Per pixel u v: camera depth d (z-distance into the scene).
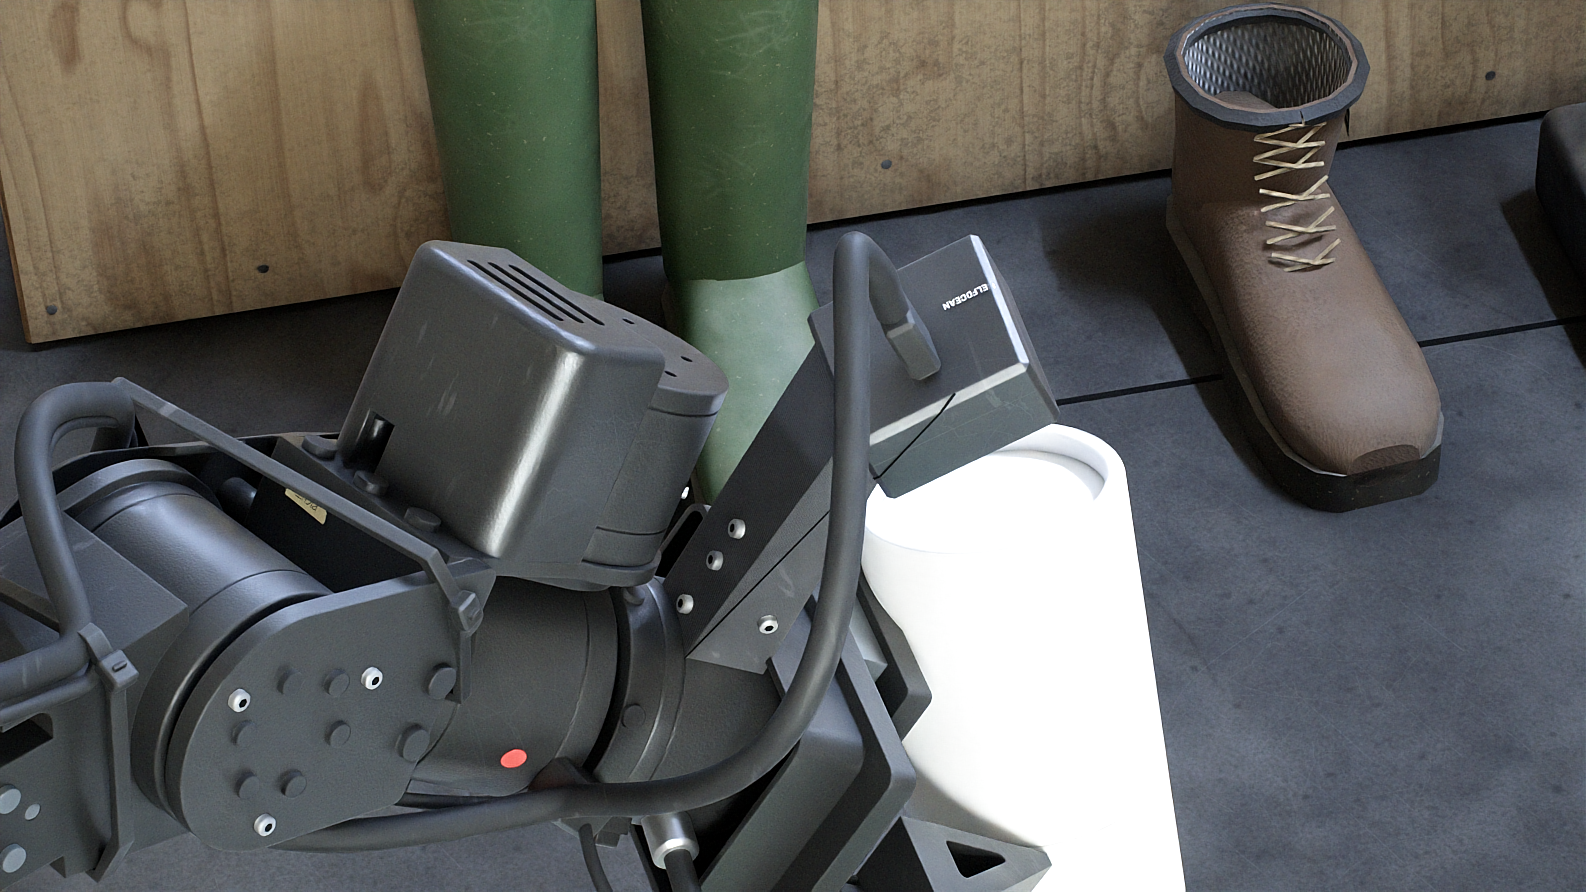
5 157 2.854
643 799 0.999
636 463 1.008
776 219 2.798
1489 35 3.035
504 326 0.984
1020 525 1.086
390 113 2.893
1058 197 3.048
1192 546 2.793
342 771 0.975
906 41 2.940
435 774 1.029
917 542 1.086
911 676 1.073
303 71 2.858
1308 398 2.794
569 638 1.028
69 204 2.887
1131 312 2.958
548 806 1.025
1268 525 2.805
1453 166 3.060
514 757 1.028
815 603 1.075
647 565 1.029
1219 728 2.677
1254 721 2.681
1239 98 2.937
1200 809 2.629
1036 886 1.107
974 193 3.033
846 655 1.064
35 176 2.868
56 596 0.922
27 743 0.926
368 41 2.854
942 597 1.073
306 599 0.952
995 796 1.096
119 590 0.943
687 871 1.050
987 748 1.090
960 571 1.068
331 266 2.962
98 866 0.956
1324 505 2.810
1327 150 2.862
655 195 2.979
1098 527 1.074
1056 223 3.028
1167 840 1.124
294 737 0.958
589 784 1.023
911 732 1.102
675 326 2.914
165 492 0.975
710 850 1.089
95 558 0.950
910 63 2.952
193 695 0.934
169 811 0.953
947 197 3.030
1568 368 2.905
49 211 2.888
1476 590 2.757
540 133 2.706
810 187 3.001
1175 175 2.943
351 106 2.883
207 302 2.960
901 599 1.081
